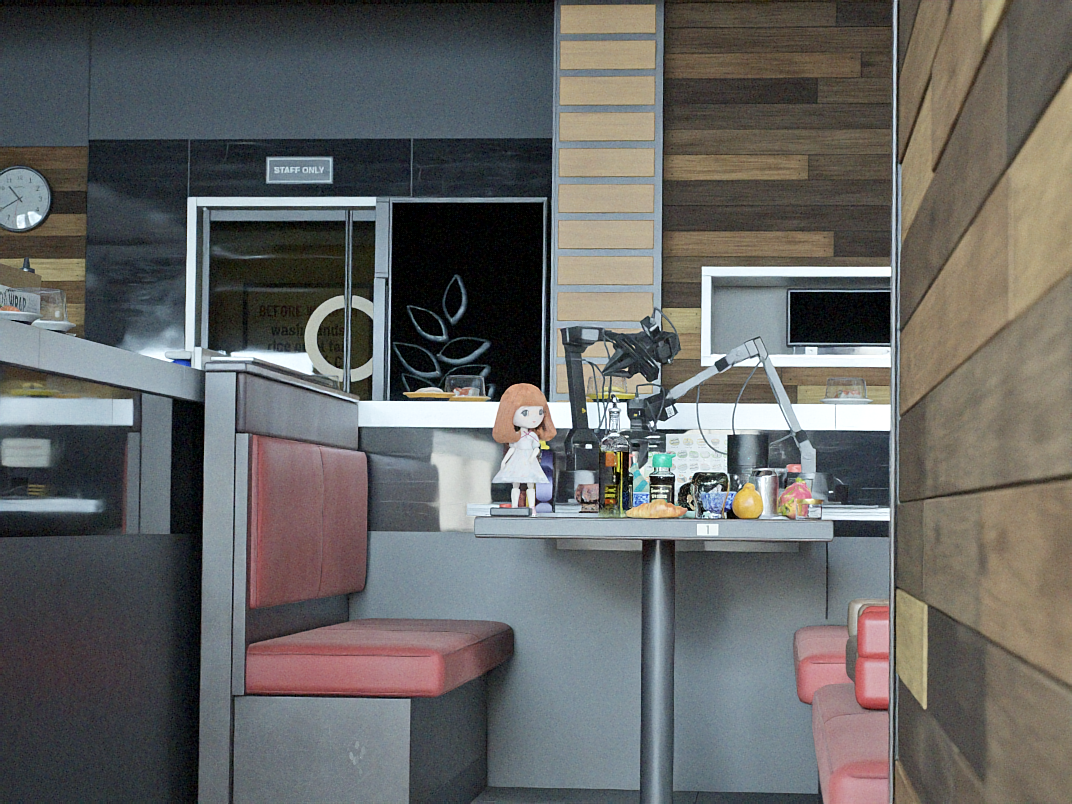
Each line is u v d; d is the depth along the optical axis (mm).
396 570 7022
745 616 6923
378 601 7023
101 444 4841
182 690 5522
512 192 11157
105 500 4873
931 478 2339
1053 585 1289
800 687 5418
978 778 1792
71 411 4635
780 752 6898
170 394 5302
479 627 6504
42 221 11324
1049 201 1350
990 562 1675
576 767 6950
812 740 6891
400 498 7028
